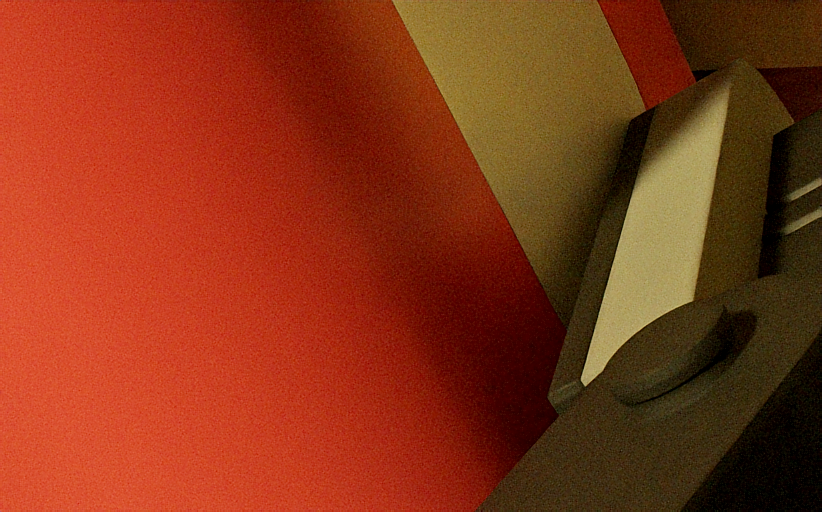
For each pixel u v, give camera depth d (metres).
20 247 0.089
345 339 0.094
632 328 0.086
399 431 0.096
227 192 0.090
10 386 0.094
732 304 0.079
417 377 0.096
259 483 0.095
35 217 0.089
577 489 0.072
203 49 0.088
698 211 0.094
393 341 0.095
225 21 0.088
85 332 0.091
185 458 0.095
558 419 0.079
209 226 0.090
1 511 0.100
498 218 0.100
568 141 0.109
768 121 0.112
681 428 0.071
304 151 0.091
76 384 0.093
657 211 0.098
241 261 0.091
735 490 0.067
